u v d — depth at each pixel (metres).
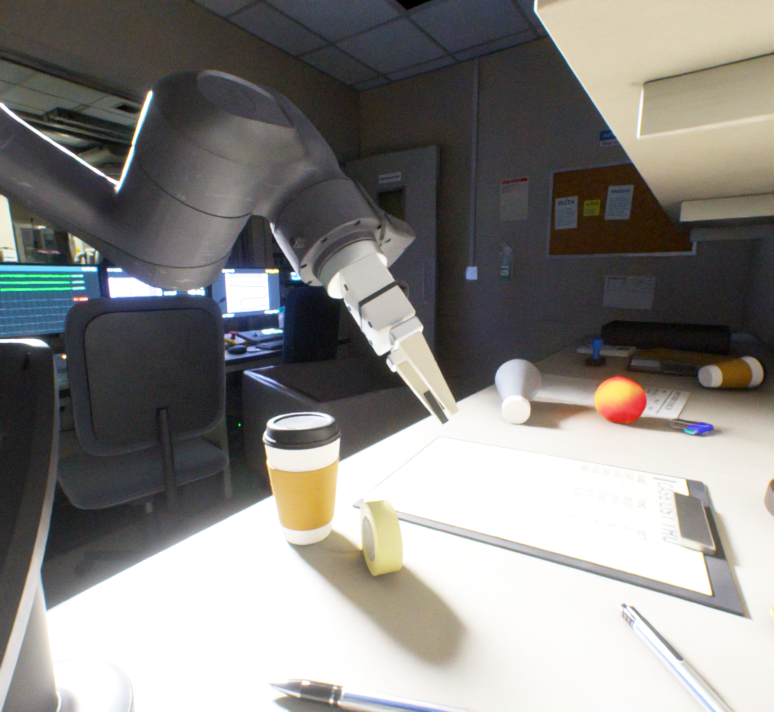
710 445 0.622
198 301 1.391
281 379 2.013
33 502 0.162
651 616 0.311
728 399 0.850
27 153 0.338
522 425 0.708
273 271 3.074
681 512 0.421
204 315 1.398
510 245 3.292
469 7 2.709
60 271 2.064
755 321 2.067
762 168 0.649
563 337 3.281
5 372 0.197
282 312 3.046
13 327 1.947
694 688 0.250
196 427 1.472
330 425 0.382
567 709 0.245
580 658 0.277
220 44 2.823
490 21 2.858
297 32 2.976
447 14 2.778
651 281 2.913
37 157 0.342
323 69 3.501
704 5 0.257
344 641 0.291
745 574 0.356
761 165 0.631
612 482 0.501
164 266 0.374
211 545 0.395
